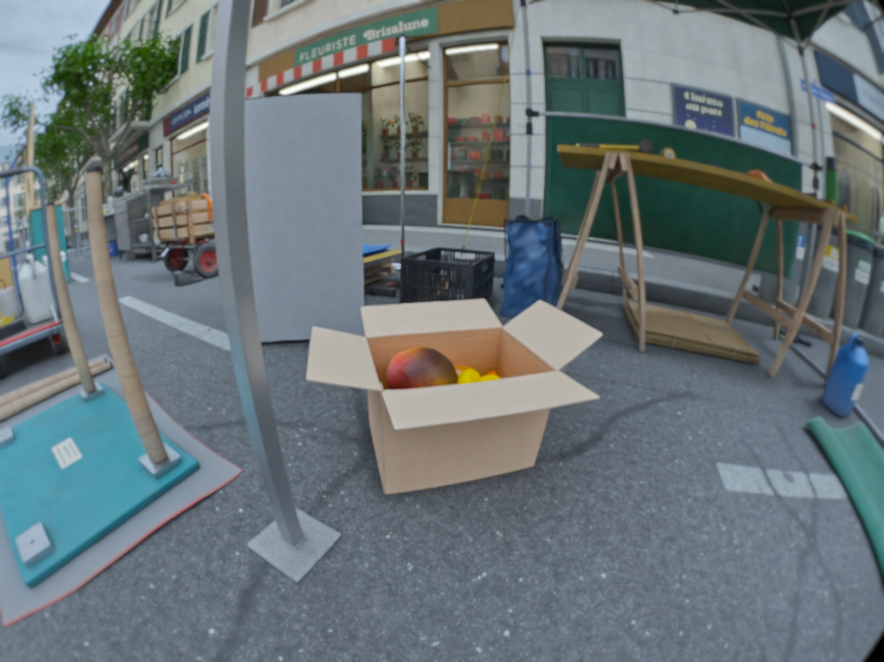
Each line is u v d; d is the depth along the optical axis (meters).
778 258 1.047
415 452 0.543
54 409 0.650
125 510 0.427
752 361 0.921
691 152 1.268
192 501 0.498
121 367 0.465
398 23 4.148
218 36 0.228
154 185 3.137
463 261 1.898
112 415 0.679
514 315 1.470
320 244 1.104
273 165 0.994
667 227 1.475
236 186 0.284
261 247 1.077
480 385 0.506
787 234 1.037
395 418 0.411
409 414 0.421
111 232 4.686
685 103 2.719
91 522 0.377
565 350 0.572
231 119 0.259
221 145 0.261
